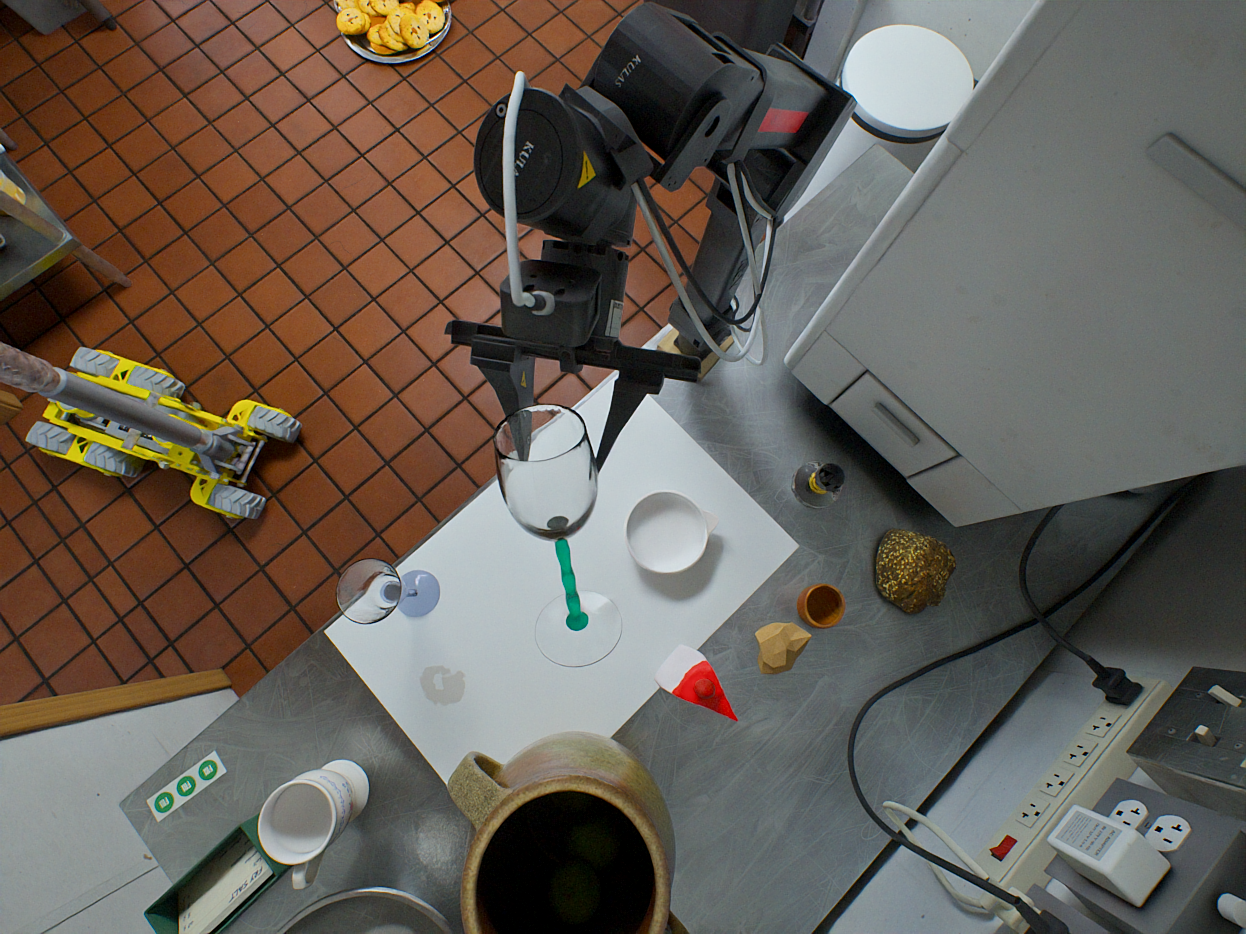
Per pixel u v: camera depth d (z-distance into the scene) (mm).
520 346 390
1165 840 482
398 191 1984
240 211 1957
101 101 2048
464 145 2027
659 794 646
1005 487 678
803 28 1868
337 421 1797
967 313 546
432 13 2093
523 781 603
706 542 823
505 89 2082
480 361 377
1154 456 501
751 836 773
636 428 896
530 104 287
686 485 877
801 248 972
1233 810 494
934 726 806
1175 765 520
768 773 790
